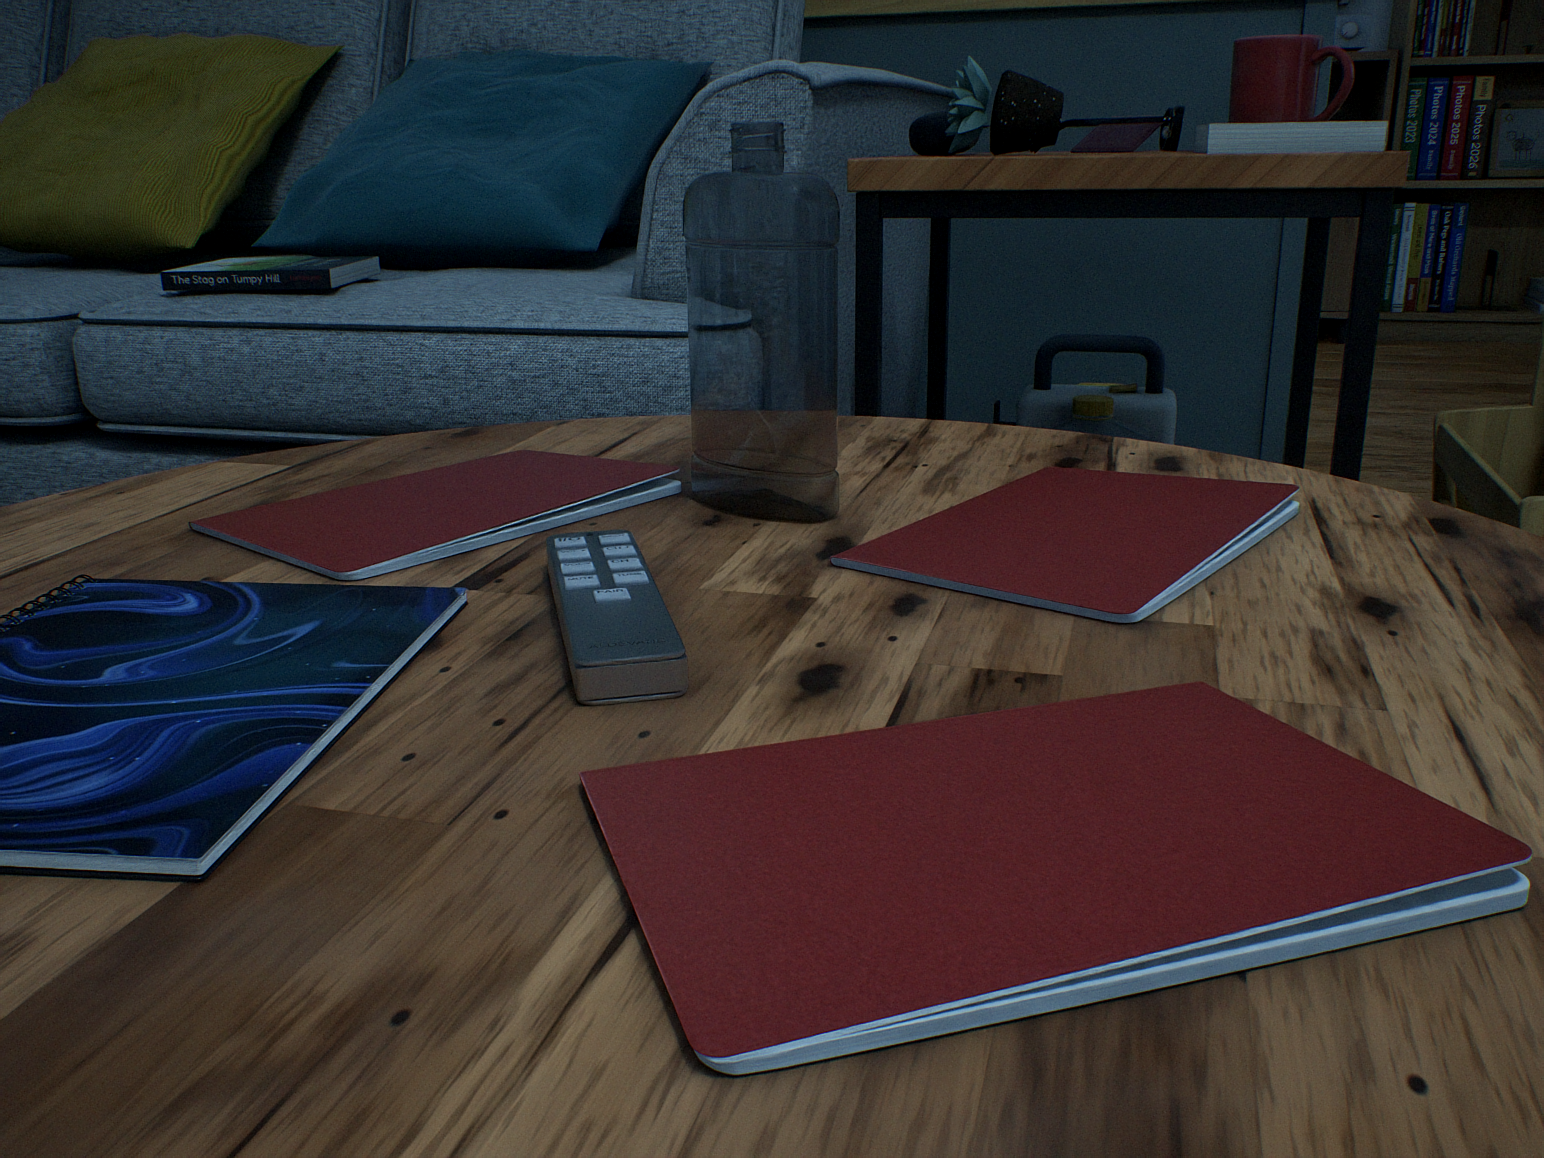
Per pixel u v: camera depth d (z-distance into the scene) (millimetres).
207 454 1294
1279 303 1861
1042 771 384
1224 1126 255
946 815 360
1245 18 1776
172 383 1251
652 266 1201
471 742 426
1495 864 320
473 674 481
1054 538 611
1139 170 1038
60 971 310
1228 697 435
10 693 450
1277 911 306
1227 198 1034
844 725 434
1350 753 409
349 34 1806
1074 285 1936
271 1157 251
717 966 298
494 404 1167
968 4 1846
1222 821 350
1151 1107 261
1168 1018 287
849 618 532
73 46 1922
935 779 382
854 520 671
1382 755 407
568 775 403
